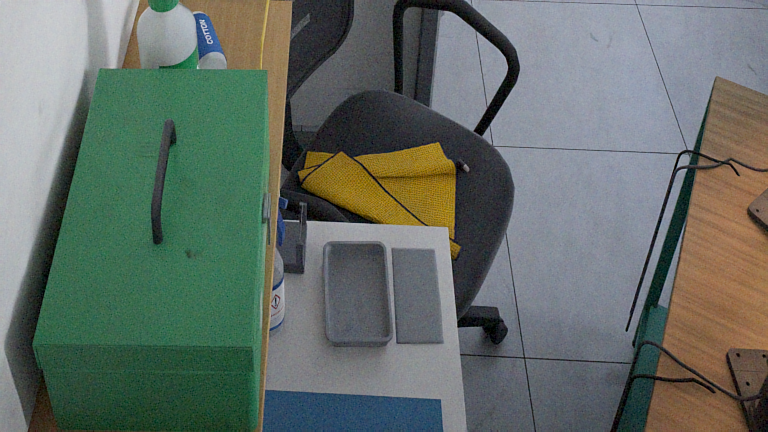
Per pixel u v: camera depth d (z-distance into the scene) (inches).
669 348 52.60
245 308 30.70
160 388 31.03
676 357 51.93
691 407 50.05
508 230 95.02
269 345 51.76
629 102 108.14
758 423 48.47
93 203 33.93
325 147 76.81
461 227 70.69
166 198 34.07
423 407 48.97
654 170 100.65
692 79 110.84
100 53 41.80
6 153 29.93
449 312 53.19
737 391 50.60
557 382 82.92
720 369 51.64
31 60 32.22
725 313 54.20
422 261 55.61
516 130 105.07
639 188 98.87
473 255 69.06
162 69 39.07
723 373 51.47
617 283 90.34
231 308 30.70
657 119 106.14
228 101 37.67
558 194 98.36
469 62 113.29
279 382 50.15
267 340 35.18
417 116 79.28
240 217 33.41
